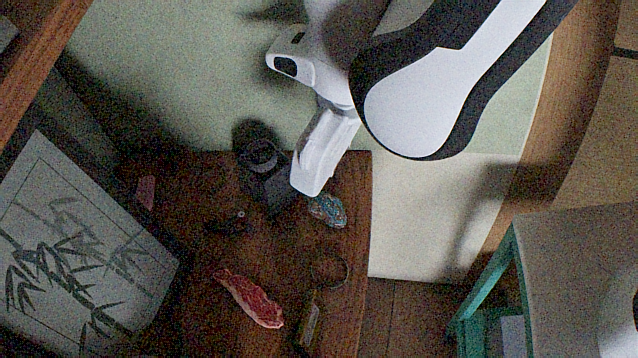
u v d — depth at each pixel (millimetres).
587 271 209
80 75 736
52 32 301
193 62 592
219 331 566
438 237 612
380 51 185
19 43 300
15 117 280
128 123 805
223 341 554
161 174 810
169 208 751
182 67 612
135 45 614
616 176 365
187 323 605
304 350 441
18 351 476
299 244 558
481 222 506
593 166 445
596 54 153
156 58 620
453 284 698
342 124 343
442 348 649
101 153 862
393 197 605
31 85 289
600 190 412
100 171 534
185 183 760
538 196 368
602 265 189
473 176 449
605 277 180
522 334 391
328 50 290
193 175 759
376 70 191
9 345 469
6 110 273
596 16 126
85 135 820
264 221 616
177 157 809
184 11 515
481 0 105
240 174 642
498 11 100
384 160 550
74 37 654
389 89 187
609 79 402
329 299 486
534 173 349
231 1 465
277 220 602
